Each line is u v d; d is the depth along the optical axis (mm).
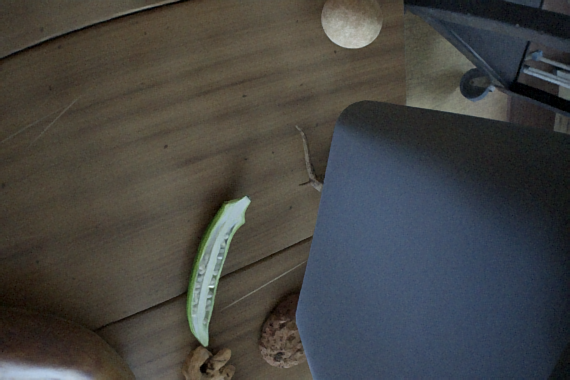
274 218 342
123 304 301
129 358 321
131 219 281
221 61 272
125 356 318
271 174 325
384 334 91
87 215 263
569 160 51
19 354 220
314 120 326
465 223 65
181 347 344
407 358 79
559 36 680
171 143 276
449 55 1393
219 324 355
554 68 1803
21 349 221
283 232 352
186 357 351
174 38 251
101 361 265
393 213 93
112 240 279
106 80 239
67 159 244
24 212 240
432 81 1395
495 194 60
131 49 240
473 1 857
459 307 64
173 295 321
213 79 274
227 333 364
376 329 95
